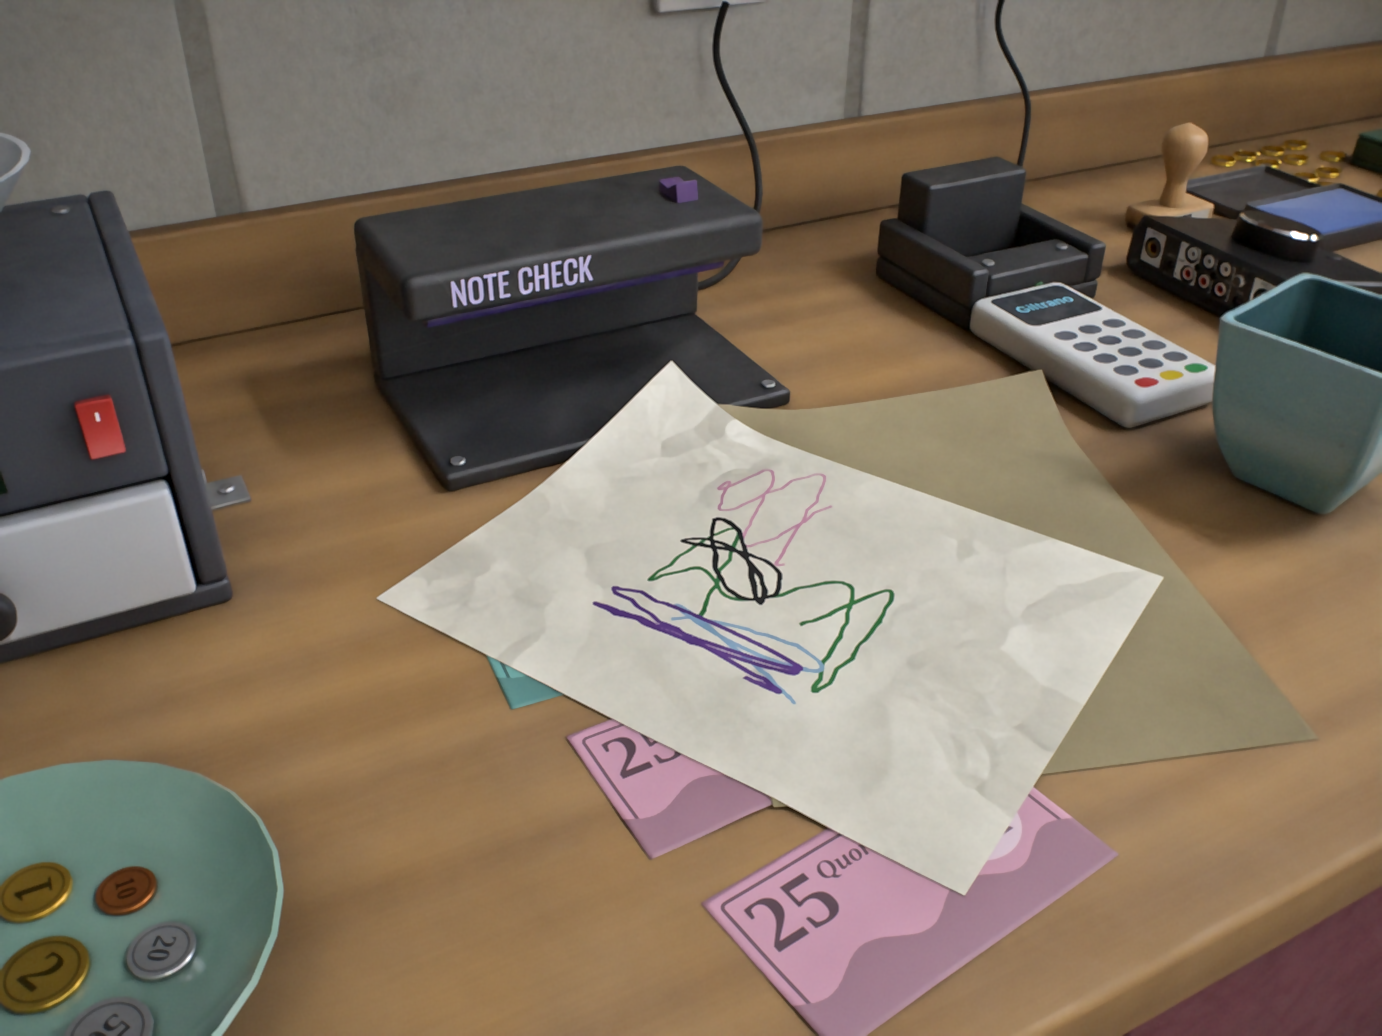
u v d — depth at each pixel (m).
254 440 0.651
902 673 0.500
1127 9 0.986
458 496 0.608
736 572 0.556
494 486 0.616
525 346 0.715
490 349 0.706
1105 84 0.992
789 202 0.901
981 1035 0.367
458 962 0.387
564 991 0.379
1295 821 0.438
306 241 0.747
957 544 0.576
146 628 0.521
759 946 0.393
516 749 0.465
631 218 0.648
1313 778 0.455
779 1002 0.376
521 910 0.404
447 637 0.518
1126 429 0.669
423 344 0.684
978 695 0.490
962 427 0.666
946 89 0.941
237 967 0.368
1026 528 0.588
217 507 0.596
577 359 0.709
